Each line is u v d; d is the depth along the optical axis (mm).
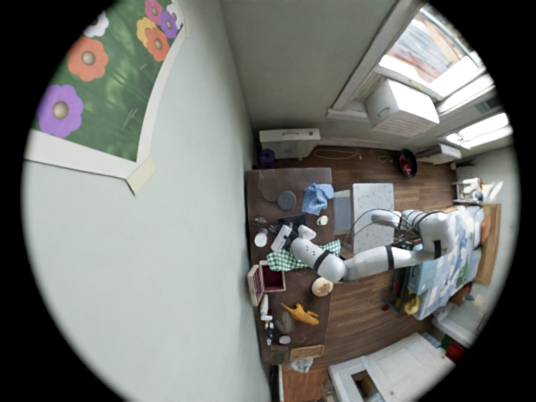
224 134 448
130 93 87
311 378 1490
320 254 410
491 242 737
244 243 711
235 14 281
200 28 181
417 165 1510
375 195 852
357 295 1579
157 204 151
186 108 208
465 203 1462
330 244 748
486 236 801
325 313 742
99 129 64
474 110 385
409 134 876
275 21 326
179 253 187
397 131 874
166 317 122
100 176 72
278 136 1140
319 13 274
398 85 604
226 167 473
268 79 676
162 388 54
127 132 96
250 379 375
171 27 103
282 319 740
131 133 102
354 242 840
